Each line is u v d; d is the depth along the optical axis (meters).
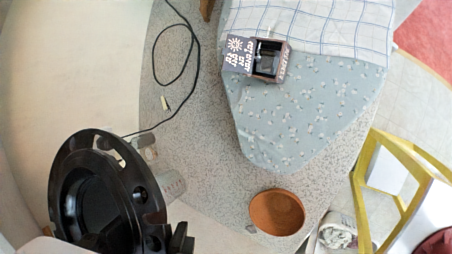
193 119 0.416
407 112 0.671
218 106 0.369
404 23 0.372
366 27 0.132
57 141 0.308
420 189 0.242
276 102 0.260
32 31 0.101
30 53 0.134
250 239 0.493
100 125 0.411
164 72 0.397
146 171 0.113
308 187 0.344
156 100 0.450
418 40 0.375
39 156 0.271
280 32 0.202
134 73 0.424
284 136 0.277
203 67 0.344
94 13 0.206
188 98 0.394
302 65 0.214
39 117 0.237
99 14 0.219
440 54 0.295
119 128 0.476
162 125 0.477
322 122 0.237
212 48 0.313
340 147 0.280
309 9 0.160
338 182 0.307
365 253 0.431
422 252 0.229
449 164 0.550
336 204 1.183
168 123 0.462
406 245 0.264
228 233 0.500
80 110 0.335
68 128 0.325
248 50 0.203
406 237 0.261
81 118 0.348
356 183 0.863
